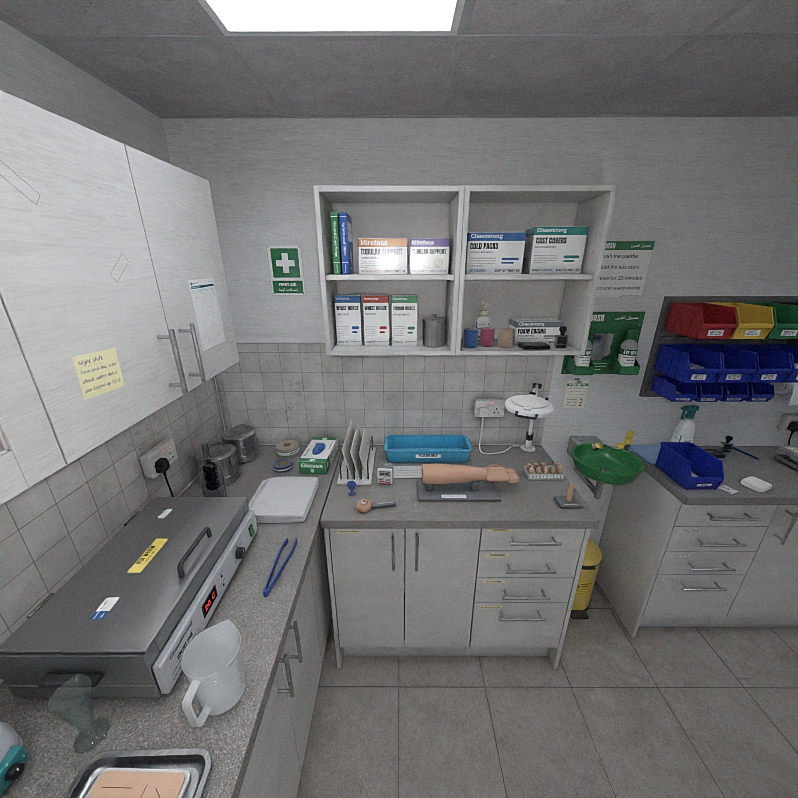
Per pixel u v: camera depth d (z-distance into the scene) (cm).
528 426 183.6
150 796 62.5
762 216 149.3
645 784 131.4
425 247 135.9
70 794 62.7
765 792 129.4
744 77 108.5
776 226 150.6
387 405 179.6
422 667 169.4
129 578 88.9
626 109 130.7
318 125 138.2
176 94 118.6
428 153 141.4
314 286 159.8
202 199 109.9
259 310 163.6
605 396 178.5
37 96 90.4
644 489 172.7
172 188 95.4
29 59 88.5
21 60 86.6
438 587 149.8
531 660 172.3
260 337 168.1
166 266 92.9
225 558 101.9
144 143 128.1
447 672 167.3
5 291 55.0
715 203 147.6
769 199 147.0
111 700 77.9
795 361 160.8
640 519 175.5
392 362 171.5
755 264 156.1
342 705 154.9
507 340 146.2
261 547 119.7
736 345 165.6
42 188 60.8
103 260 73.2
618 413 181.9
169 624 80.1
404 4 77.5
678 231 151.4
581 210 142.1
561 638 160.9
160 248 90.6
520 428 184.1
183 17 81.7
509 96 120.3
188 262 102.6
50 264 62.1
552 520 132.3
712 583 168.9
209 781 65.7
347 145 140.5
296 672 117.3
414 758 138.3
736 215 149.2
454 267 133.2
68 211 65.5
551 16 81.5
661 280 158.5
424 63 100.4
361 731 146.3
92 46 92.5
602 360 171.0
